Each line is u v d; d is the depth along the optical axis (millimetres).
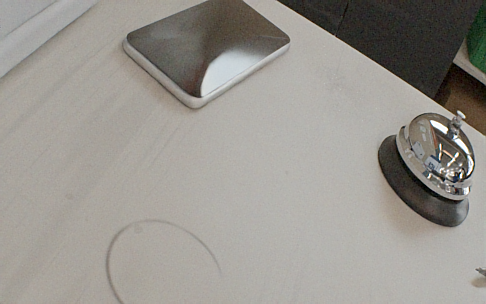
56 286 252
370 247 361
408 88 551
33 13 325
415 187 410
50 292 248
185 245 302
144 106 368
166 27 428
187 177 339
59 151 311
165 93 387
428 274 365
